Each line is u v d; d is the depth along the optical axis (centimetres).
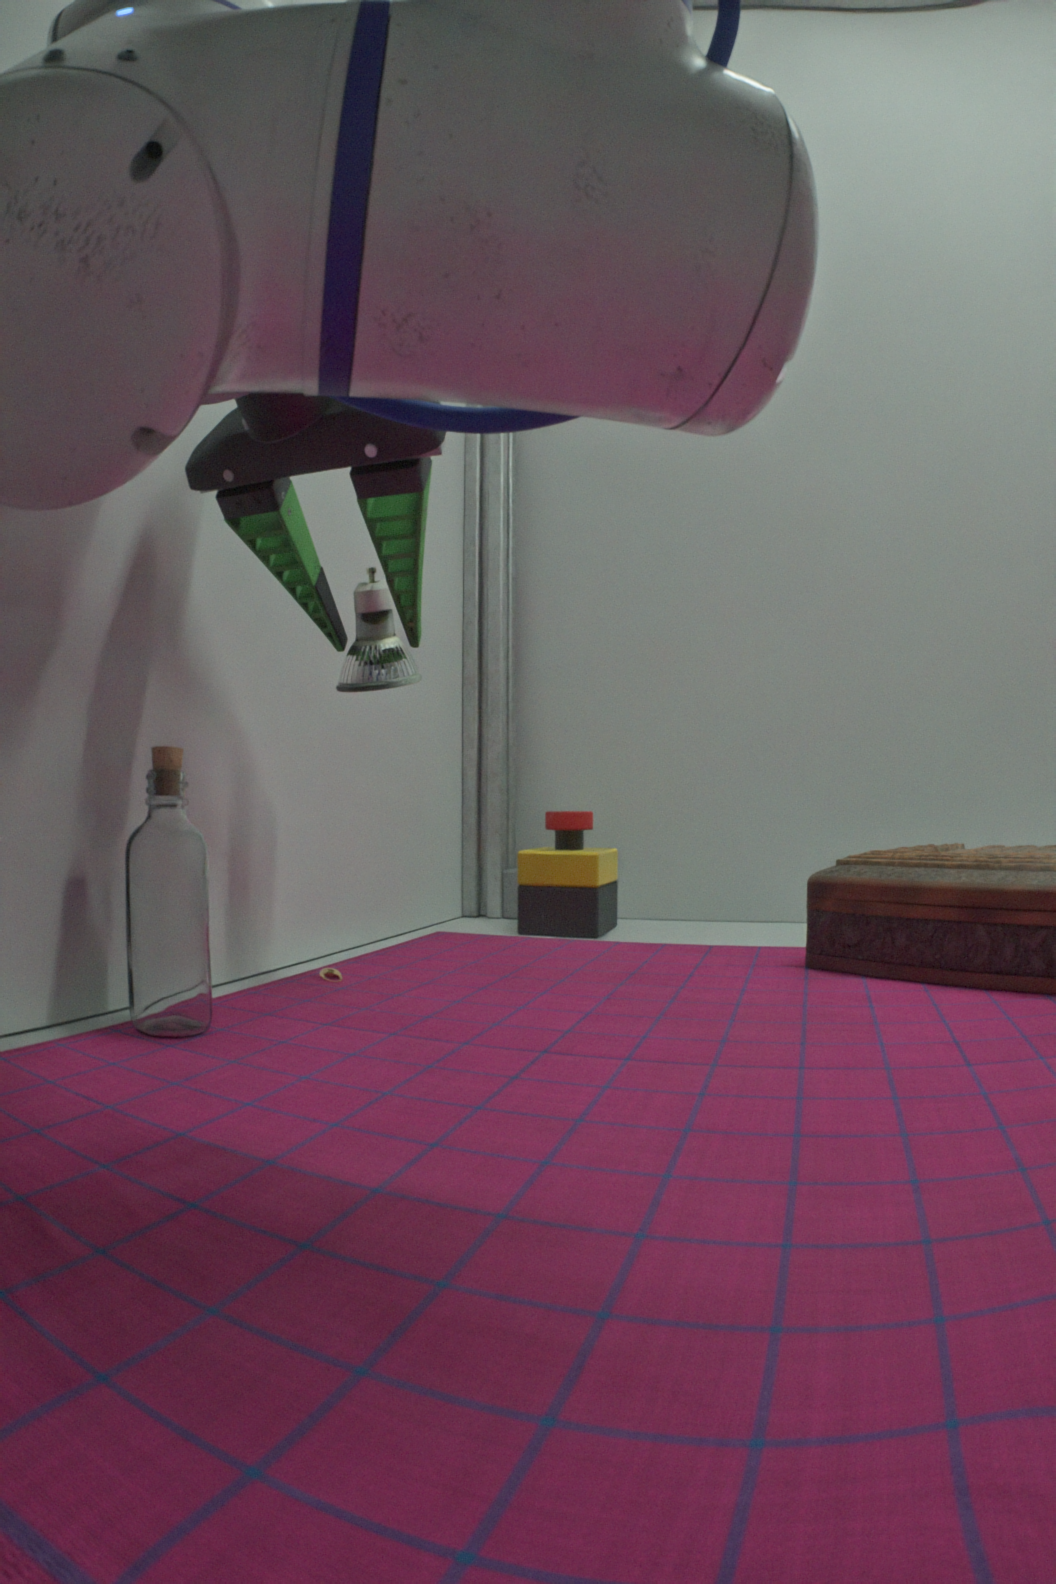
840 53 68.9
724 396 21.1
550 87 16.2
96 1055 30.3
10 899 31.8
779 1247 17.6
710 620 75.3
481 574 79.9
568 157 16.6
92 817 37.0
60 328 14.9
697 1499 9.7
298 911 54.1
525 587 81.6
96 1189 18.9
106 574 37.6
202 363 16.8
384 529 41.5
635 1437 11.5
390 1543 8.9
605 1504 9.9
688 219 17.6
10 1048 29.4
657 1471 10.6
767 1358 13.3
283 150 15.3
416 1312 15.5
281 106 15.0
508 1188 21.7
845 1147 22.9
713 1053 33.8
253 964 49.3
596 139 16.6
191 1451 10.1
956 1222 16.8
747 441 74.2
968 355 66.0
